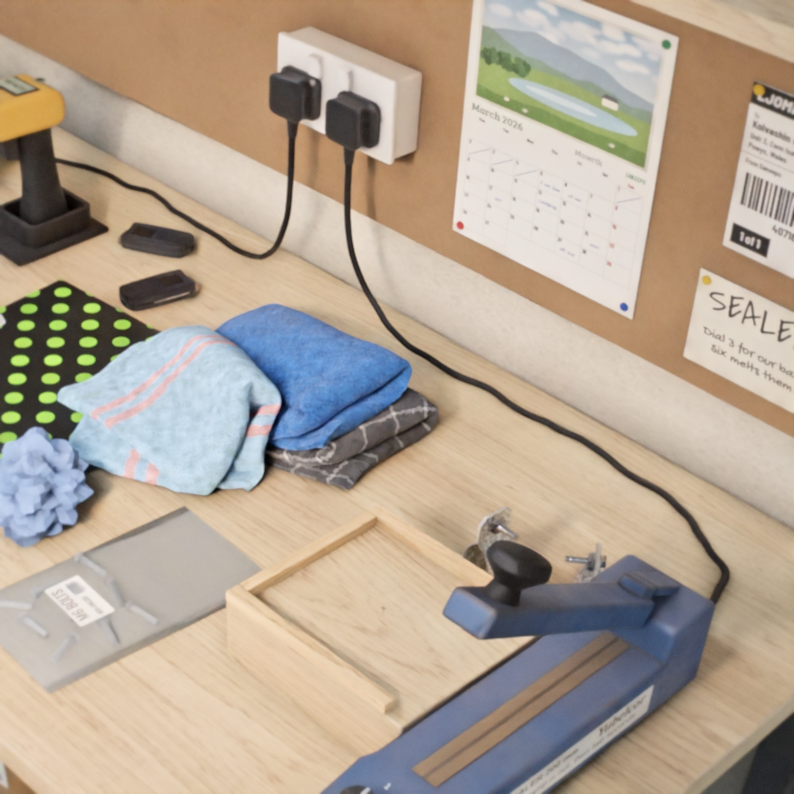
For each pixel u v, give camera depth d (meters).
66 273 1.610
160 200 1.734
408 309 1.577
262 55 1.541
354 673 1.077
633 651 1.122
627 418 1.428
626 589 1.105
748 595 1.266
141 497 1.327
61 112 1.567
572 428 1.439
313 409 1.331
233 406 1.324
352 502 1.338
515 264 1.421
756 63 1.150
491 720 1.060
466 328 1.529
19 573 1.241
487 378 1.496
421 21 1.372
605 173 1.299
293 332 1.426
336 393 1.346
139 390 1.396
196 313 1.561
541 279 1.406
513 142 1.356
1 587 1.227
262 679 1.156
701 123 1.210
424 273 1.538
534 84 1.311
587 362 1.434
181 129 1.715
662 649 1.110
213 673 1.166
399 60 1.412
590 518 1.336
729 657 1.206
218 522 1.307
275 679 1.142
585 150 1.303
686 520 1.336
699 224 1.255
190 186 1.748
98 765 1.084
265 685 1.157
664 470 1.395
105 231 1.675
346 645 1.112
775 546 1.317
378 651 1.109
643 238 1.300
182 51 1.628
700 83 1.194
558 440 1.423
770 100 1.154
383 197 1.506
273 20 1.508
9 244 1.638
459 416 1.445
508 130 1.354
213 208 1.735
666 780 1.100
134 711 1.129
